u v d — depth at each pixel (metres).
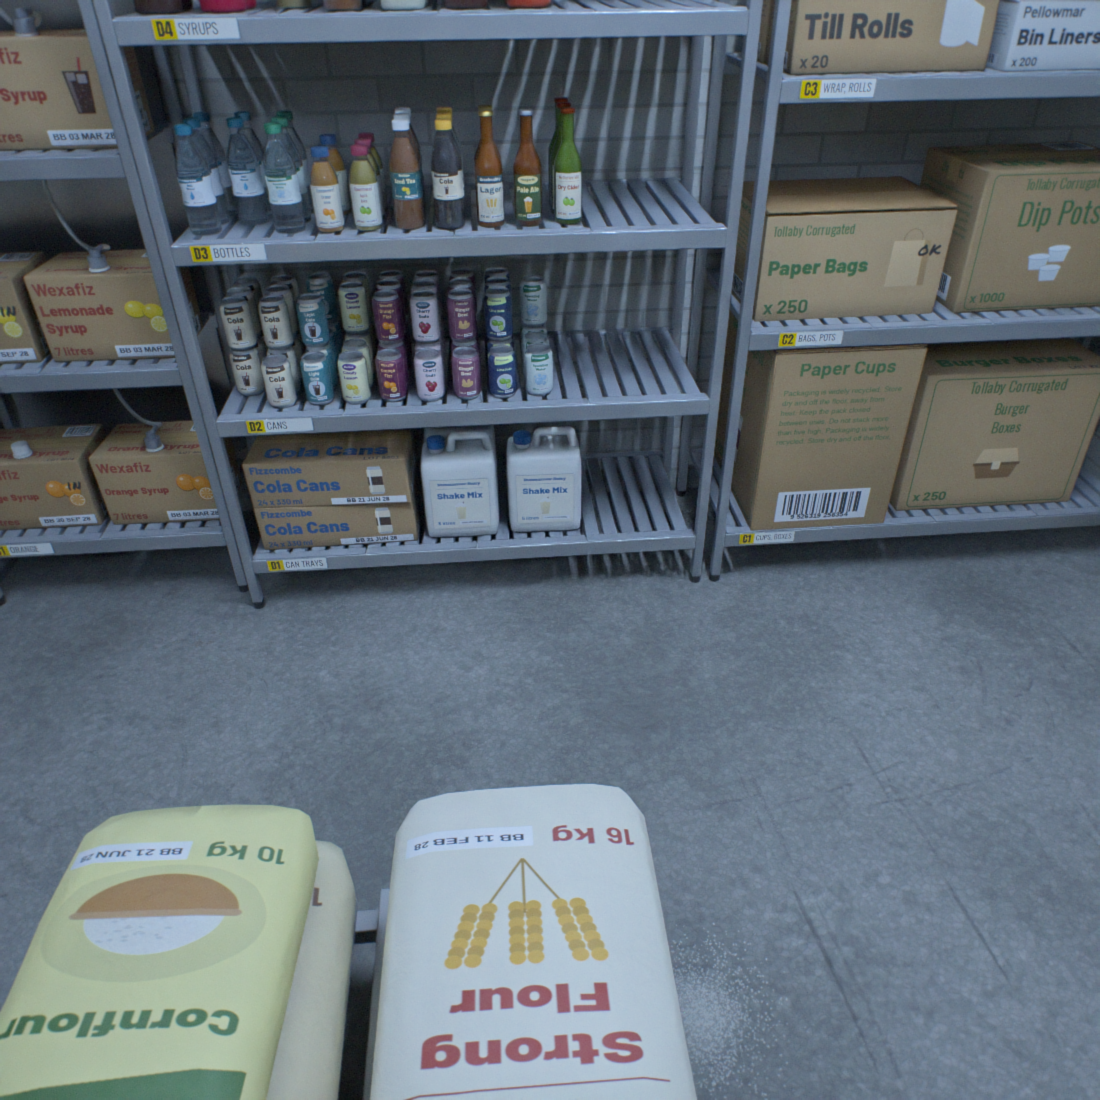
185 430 2.336
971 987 1.489
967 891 1.638
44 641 2.247
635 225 1.889
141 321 2.020
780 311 2.067
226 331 2.042
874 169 2.321
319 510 2.242
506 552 2.316
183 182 1.778
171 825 1.167
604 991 1.011
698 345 2.513
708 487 2.254
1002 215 1.984
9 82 1.729
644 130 2.217
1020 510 2.424
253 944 1.040
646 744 1.943
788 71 1.763
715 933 1.573
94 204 2.183
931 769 1.878
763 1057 1.399
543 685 2.099
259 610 2.344
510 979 1.019
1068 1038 1.419
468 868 1.141
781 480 2.267
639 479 2.592
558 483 2.257
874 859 1.697
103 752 1.937
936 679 2.105
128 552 2.571
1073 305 2.130
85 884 1.095
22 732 1.988
